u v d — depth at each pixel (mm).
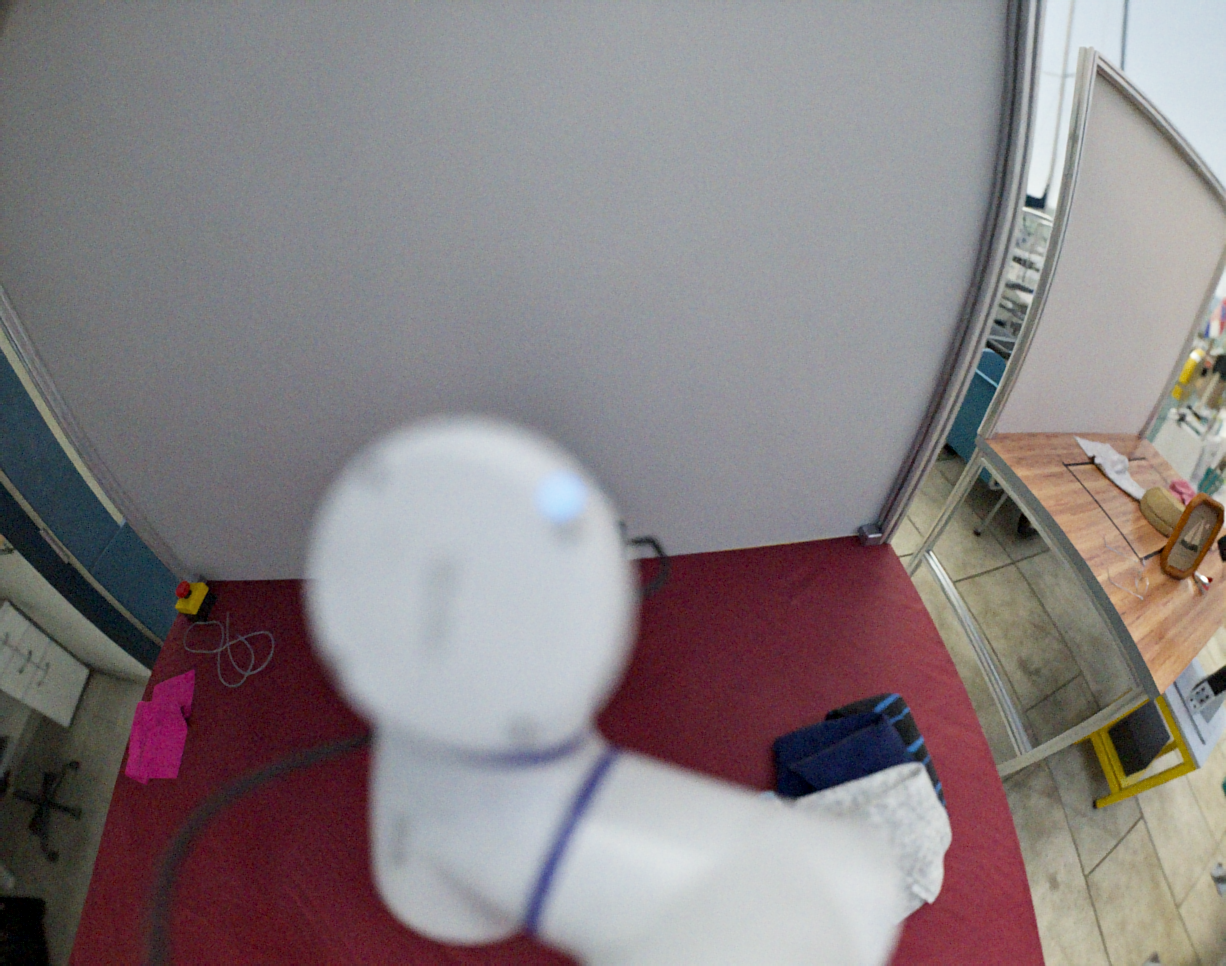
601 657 101
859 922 87
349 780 410
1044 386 826
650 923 95
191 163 181
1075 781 713
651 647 553
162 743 375
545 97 238
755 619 573
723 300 383
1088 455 856
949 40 158
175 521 522
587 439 496
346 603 97
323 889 296
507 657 98
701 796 144
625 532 350
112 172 133
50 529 317
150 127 127
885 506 619
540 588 99
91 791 599
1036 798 737
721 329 406
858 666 502
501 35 191
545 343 405
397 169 262
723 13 184
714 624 573
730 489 572
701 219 325
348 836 355
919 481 547
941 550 1516
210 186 209
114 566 485
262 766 401
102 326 249
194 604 553
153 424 379
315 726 460
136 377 321
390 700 97
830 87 226
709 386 455
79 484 390
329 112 205
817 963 68
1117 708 450
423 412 447
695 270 360
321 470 488
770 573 629
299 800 377
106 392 314
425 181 276
